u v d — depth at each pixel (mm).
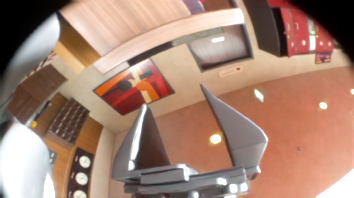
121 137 2911
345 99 1054
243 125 69
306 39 786
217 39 1494
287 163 1272
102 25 128
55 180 1218
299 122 1459
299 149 1252
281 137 1494
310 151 1175
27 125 800
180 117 2502
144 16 134
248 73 2011
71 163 1633
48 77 1141
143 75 1873
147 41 170
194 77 2047
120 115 2572
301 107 1553
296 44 933
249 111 1961
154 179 73
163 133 2428
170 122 2529
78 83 1695
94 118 2498
